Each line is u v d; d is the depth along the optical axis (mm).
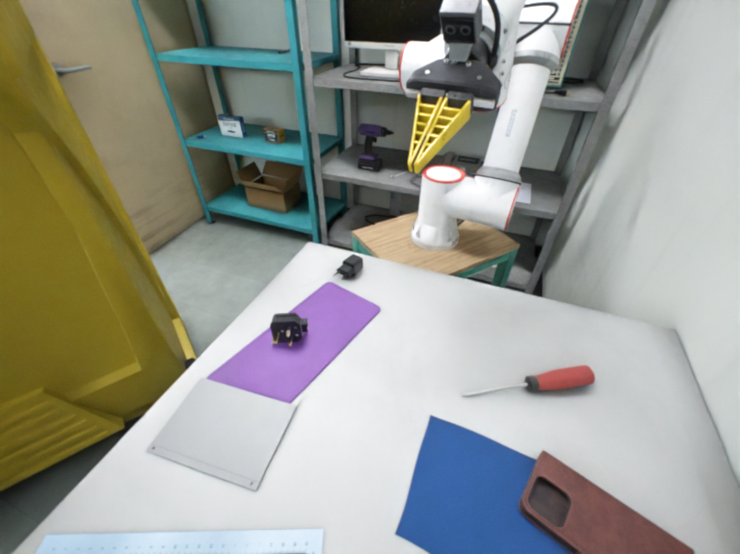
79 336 884
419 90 446
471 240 1055
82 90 1573
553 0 751
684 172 707
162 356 1046
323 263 742
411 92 450
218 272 1968
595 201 1248
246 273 1963
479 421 467
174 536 364
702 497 398
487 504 390
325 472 416
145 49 1803
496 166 858
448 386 509
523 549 359
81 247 780
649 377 523
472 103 418
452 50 418
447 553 355
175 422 459
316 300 649
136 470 416
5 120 565
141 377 1041
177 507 387
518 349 564
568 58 1262
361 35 1475
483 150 1852
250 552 354
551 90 1304
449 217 960
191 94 2131
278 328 549
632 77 1186
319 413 475
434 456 430
